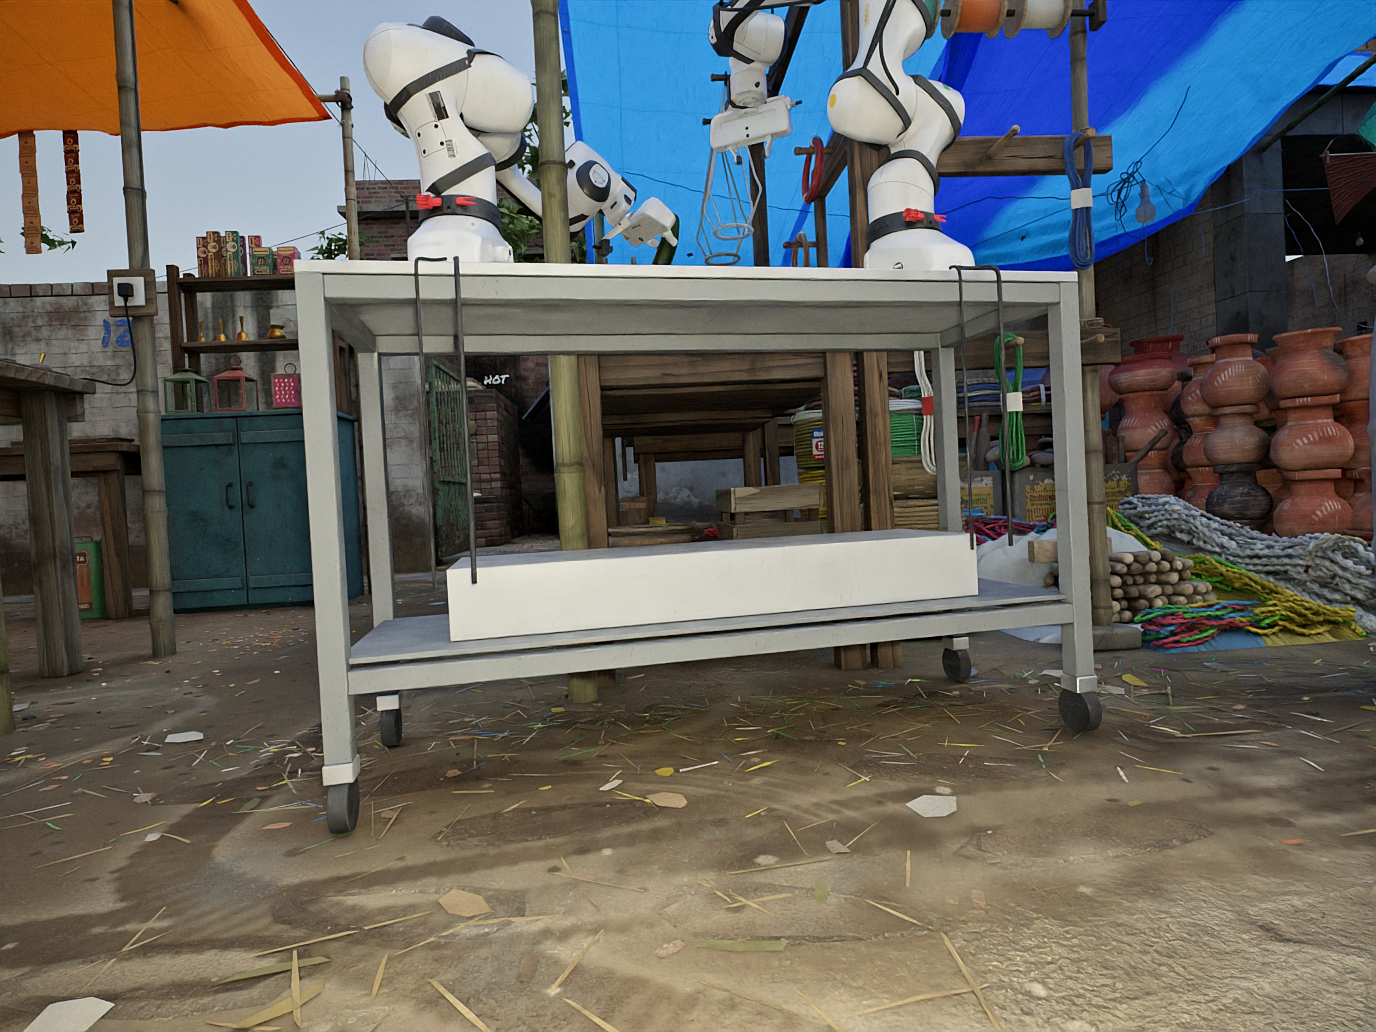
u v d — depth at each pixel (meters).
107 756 1.322
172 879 0.854
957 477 1.511
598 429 1.616
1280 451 2.288
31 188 3.525
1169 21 3.006
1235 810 0.889
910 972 0.625
